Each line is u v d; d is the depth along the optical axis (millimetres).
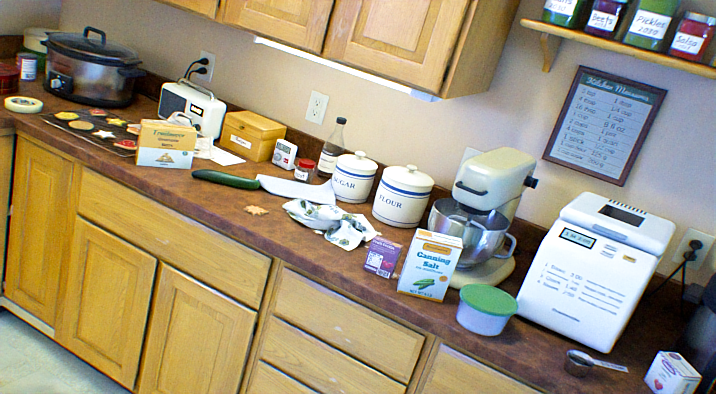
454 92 1889
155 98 2774
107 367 2319
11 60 2816
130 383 2277
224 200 2006
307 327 1852
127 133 2298
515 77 2063
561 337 1699
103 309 2262
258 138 2332
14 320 2674
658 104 1866
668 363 1532
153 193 2009
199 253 1988
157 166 2125
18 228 2433
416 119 2252
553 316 1682
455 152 2211
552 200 2091
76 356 2554
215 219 1912
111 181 2111
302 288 1830
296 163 2436
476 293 1652
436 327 1641
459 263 1832
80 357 2544
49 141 2186
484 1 1787
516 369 1562
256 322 1957
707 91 1822
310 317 1839
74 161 2204
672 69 1851
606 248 1649
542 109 2045
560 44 1979
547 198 2097
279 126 2382
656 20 1710
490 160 1795
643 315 1920
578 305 1651
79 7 2896
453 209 1932
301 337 1870
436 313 1671
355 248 1905
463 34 1792
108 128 2292
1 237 2454
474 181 1735
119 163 2085
